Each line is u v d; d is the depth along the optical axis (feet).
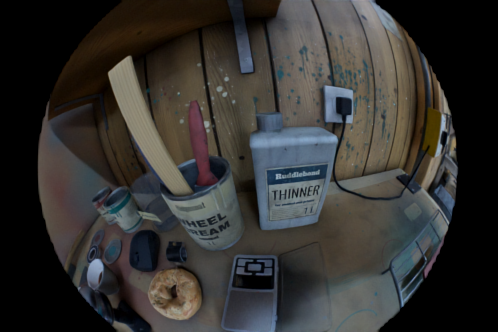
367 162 0.958
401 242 0.279
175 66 0.643
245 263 0.492
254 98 0.776
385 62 0.399
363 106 0.705
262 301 0.310
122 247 0.529
